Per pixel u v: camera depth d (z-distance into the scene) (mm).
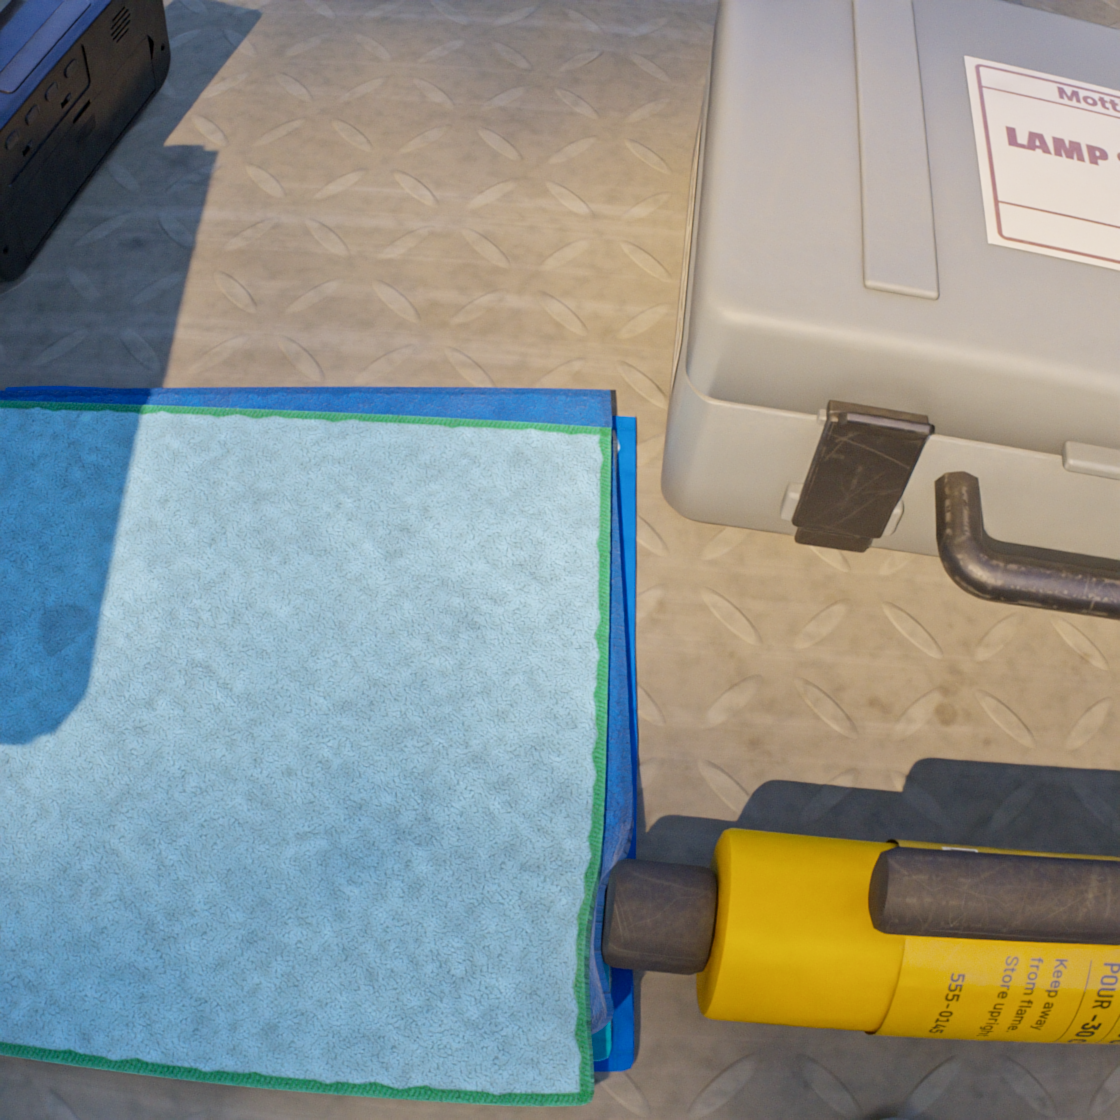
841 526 470
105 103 557
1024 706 468
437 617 464
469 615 465
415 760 438
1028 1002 366
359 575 471
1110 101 474
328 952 404
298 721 442
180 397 508
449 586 471
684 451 466
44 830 417
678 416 460
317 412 505
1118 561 478
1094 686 473
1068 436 425
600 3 655
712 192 435
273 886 413
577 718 448
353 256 556
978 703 468
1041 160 451
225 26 634
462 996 399
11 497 479
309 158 586
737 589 486
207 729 439
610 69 627
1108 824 446
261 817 424
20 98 494
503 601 469
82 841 416
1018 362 404
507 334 539
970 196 439
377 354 531
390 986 400
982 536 478
